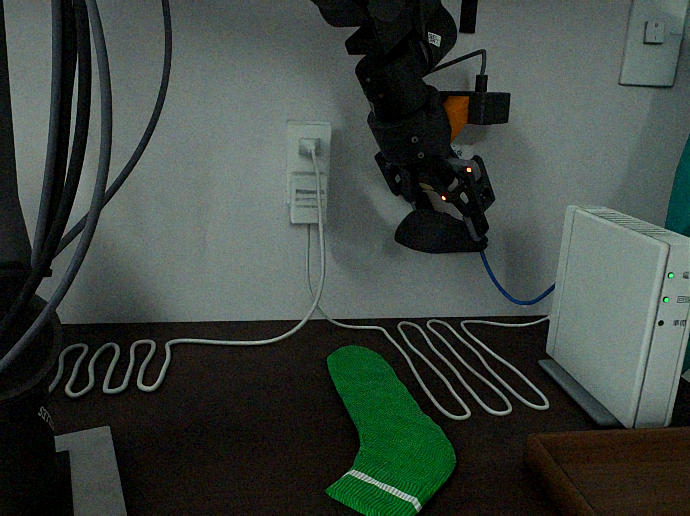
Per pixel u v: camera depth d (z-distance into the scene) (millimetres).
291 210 640
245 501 402
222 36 635
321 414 511
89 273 687
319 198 623
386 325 707
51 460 366
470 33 669
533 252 756
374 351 636
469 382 577
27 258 315
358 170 696
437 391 557
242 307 724
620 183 746
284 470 435
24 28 607
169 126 654
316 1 478
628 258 486
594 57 696
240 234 698
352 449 463
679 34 694
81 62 270
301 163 655
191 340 638
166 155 662
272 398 534
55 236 273
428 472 426
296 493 411
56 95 291
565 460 451
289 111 666
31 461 348
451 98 628
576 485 423
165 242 689
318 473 433
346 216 710
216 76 646
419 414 501
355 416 496
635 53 693
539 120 708
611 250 510
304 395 541
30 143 639
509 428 500
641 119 725
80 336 646
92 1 263
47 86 626
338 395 543
